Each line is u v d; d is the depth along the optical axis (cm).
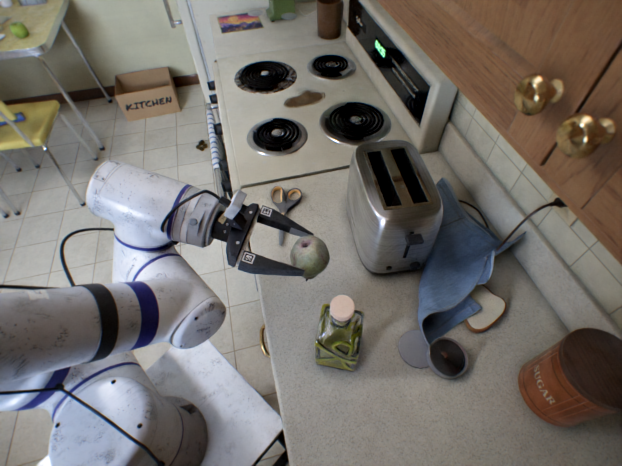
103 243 201.7
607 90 26.2
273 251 86.8
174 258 61.1
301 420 64.2
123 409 57.8
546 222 75.1
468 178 96.7
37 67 263.8
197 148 248.9
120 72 281.2
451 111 100.2
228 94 128.3
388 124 116.1
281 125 114.9
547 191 73.1
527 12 31.8
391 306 77.6
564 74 29.3
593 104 27.4
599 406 51.6
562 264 72.0
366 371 69.3
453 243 86.6
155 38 268.9
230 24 164.2
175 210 55.5
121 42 265.2
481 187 92.0
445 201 92.5
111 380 60.7
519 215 80.5
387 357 70.9
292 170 103.6
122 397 58.9
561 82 29.5
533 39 32.2
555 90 29.8
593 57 26.7
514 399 65.9
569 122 26.4
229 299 179.6
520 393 66.5
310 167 104.3
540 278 78.3
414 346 71.7
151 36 267.2
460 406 65.3
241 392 85.8
